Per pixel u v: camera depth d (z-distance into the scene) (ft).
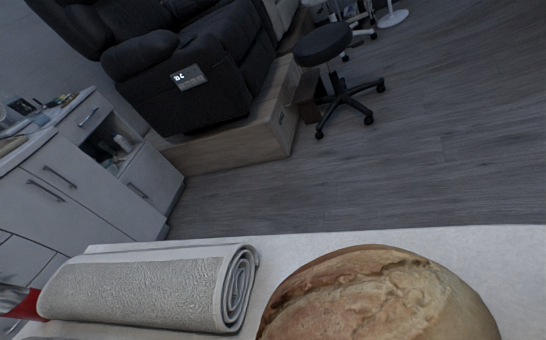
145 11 5.856
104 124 6.225
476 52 5.629
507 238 0.700
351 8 8.742
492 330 0.510
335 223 4.541
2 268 3.972
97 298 1.064
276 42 6.852
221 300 0.812
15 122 5.866
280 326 0.563
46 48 6.535
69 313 1.132
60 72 6.645
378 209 4.352
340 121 6.189
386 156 4.959
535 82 4.609
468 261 0.701
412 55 6.542
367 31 7.696
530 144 3.978
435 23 6.948
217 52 4.725
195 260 0.918
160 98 5.469
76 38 5.256
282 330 0.549
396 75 6.332
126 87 5.485
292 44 7.698
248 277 0.929
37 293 1.272
